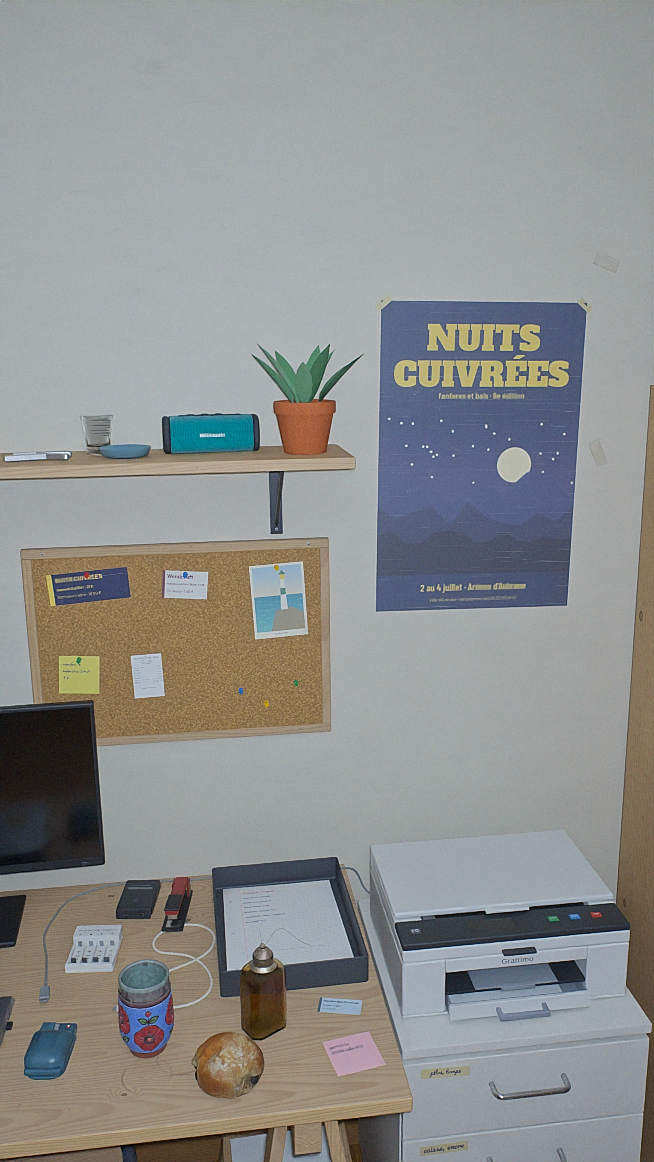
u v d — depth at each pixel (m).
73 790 1.776
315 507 1.886
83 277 1.731
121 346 1.767
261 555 1.877
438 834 2.090
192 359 1.789
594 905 1.771
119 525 1.843
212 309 1.773
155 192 1.714
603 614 2.021
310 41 1.690
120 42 1.651
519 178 1.792
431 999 1.696
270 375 1.668
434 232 1.794
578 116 1.781
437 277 1.814
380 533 1.914
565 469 1.935
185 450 1.722
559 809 2.116
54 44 1.638
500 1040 1.648
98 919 1.832
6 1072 1.451
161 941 1.763
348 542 1.911
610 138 1.797
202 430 1.715
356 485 1.886
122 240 1.725
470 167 1.776
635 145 1.807
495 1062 1.658
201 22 1.660
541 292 1.847
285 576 1.893
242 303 1.778
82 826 1.795
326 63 1.702
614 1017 1.700
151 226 1.726
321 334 1.810
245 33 1.674
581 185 1.810
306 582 1.902
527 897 1.775
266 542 1.869
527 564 1.971
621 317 1.879
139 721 1.923
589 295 1.861
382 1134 1.870
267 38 1.680
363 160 1.748
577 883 1.818
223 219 1.740
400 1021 1.696
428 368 1.851
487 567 1.961
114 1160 1.636
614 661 2.050
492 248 1.815
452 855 1.922
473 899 1.771
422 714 2.019
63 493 1.815
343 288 1.796
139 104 1.677
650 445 1.920
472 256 1.814
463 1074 1.654
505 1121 1.690
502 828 2.108
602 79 1.771
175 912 1.781
